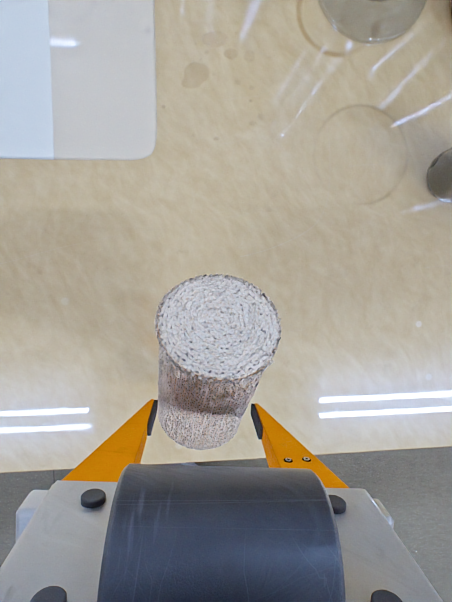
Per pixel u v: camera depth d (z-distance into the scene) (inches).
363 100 11.86
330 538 3.01
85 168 11.19
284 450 6.74
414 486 48.09
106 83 11.08
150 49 11.14
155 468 3.52
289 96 11.63
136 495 3.15
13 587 2.97
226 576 2.83
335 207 12.01
